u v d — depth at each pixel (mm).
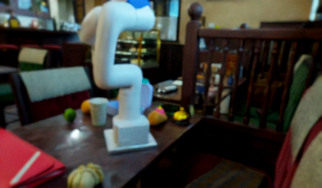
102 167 687
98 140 855
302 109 773
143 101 1134
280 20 3410
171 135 928
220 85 1195
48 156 676
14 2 5806
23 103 1197
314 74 1001
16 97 1180
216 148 1283
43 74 1293
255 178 1022
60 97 1351
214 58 3482
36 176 601
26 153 687
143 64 3352
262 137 1137
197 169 1078
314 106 677
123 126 767
